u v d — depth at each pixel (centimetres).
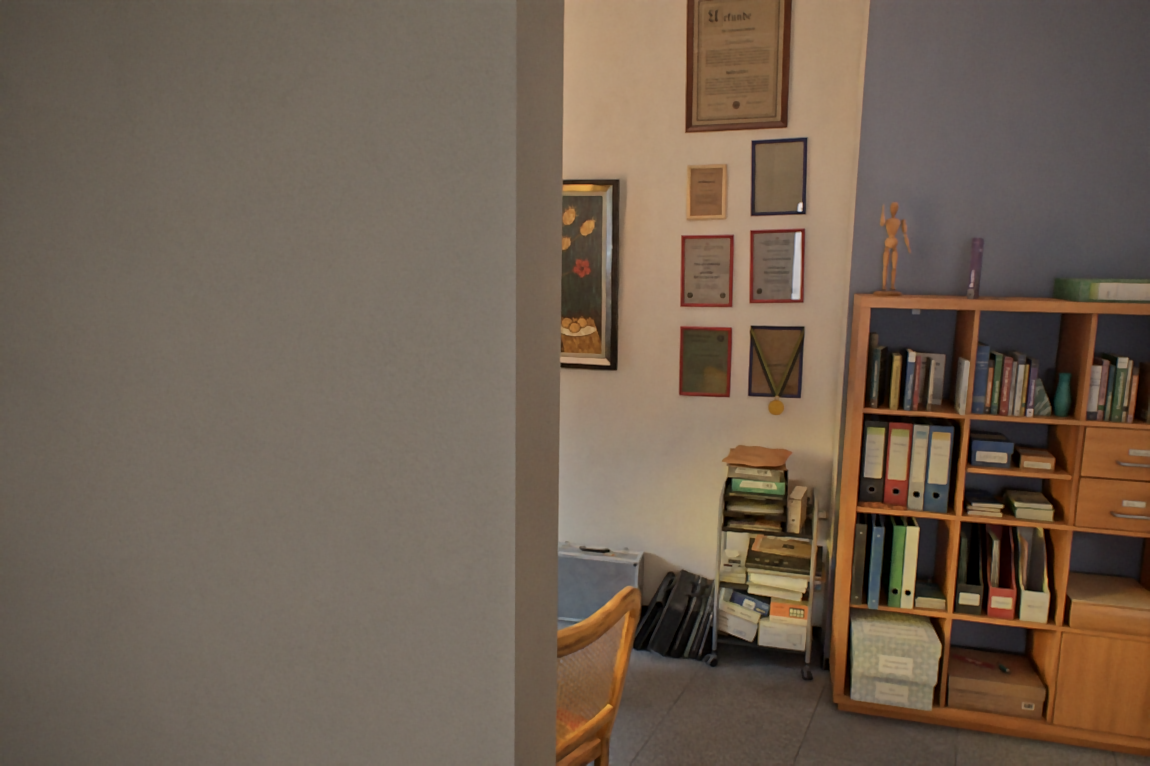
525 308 59.4
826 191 350.9
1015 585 306.2
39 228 66.3
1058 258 306.4
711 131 357.0
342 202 59.4
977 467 294.7
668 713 315.8
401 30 56.4
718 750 292.8
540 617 67.8
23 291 67.6
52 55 63.5
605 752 222.7
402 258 58.9
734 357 371.2
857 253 323.5
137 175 63.3
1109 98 294.9
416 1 55.8
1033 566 313.3
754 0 345.4
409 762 65.3
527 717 65.7
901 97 311.2
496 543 60.5
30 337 68.2
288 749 68.1
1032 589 313.1
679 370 376.4
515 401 58.4
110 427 67.6
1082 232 303.2
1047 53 297.5
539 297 62.6
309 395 62.5
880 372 299.0
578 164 375.5
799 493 341.7
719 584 346.8
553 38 62.5
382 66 57.1
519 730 63.8
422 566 62.3
